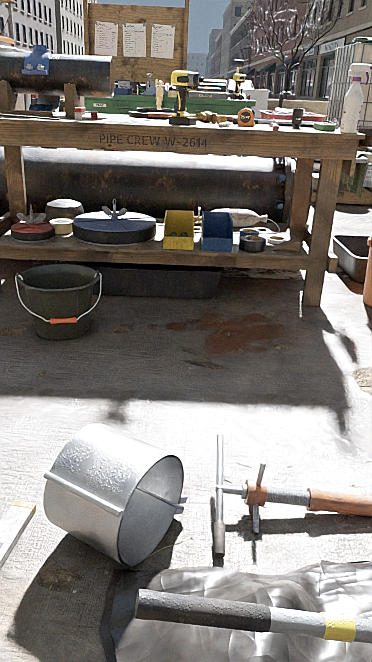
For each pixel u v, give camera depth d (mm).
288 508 1341
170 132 2248
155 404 1750
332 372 2002
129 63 5200
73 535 1147
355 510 1299
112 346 2124
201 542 1230
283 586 952
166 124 2281
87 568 1151
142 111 2652
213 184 3071
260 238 2533
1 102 2438
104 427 1221
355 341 2261
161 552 1199
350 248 3349
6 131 2246
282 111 2690
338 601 1013
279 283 2899
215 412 1724
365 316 2520
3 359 1989
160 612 774
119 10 5016
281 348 2166
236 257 2514
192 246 2479
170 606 778
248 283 2878
